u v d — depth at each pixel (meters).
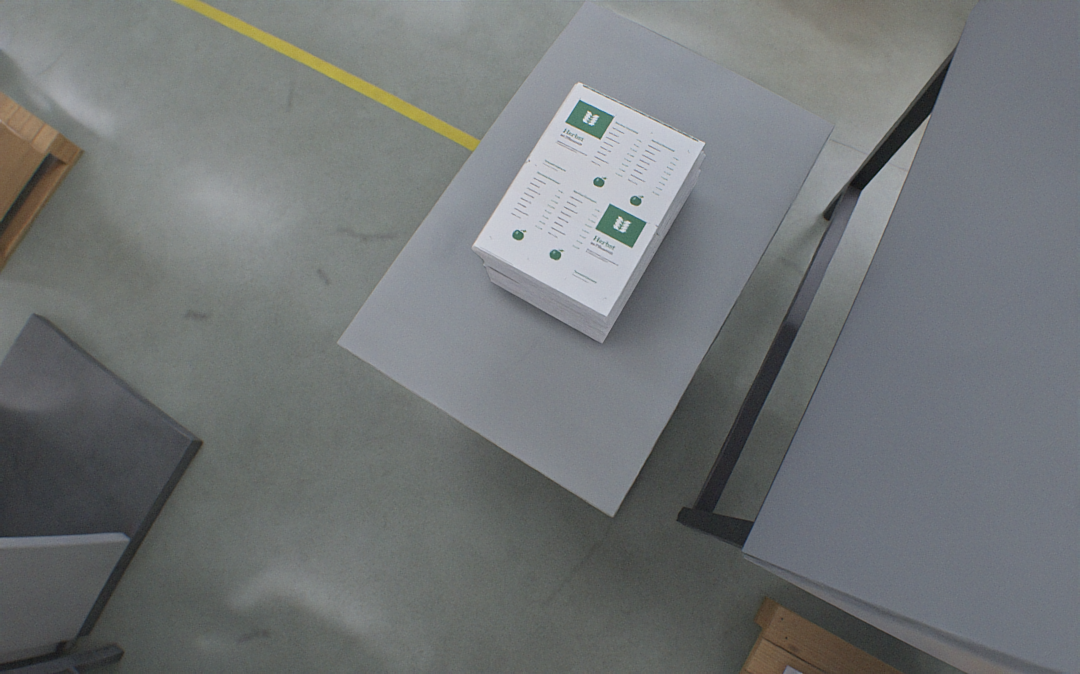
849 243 1.877
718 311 0.974
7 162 1.706
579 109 0.879
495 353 0.958
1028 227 0.500
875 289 0.877
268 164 1.944
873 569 0.482
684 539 1.677
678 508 1.696
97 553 1.496
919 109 1.312
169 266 1.864
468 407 0.939
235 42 2.061
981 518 0.377
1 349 1.802
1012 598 0.311
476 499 1.702
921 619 0.383
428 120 1.976
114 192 1.928
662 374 0.951
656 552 1.670
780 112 1.057
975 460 0.418
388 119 1.979
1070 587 0.274
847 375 0.808
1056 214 0.460
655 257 0.995
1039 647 0.273
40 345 1.743
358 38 2.056
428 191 1.918
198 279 1.853
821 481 0.703
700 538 1.678
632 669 1.600
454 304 0.977
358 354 0.958
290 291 1.843
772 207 1.015
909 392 0.588
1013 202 0.552
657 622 1.628
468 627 1.625
